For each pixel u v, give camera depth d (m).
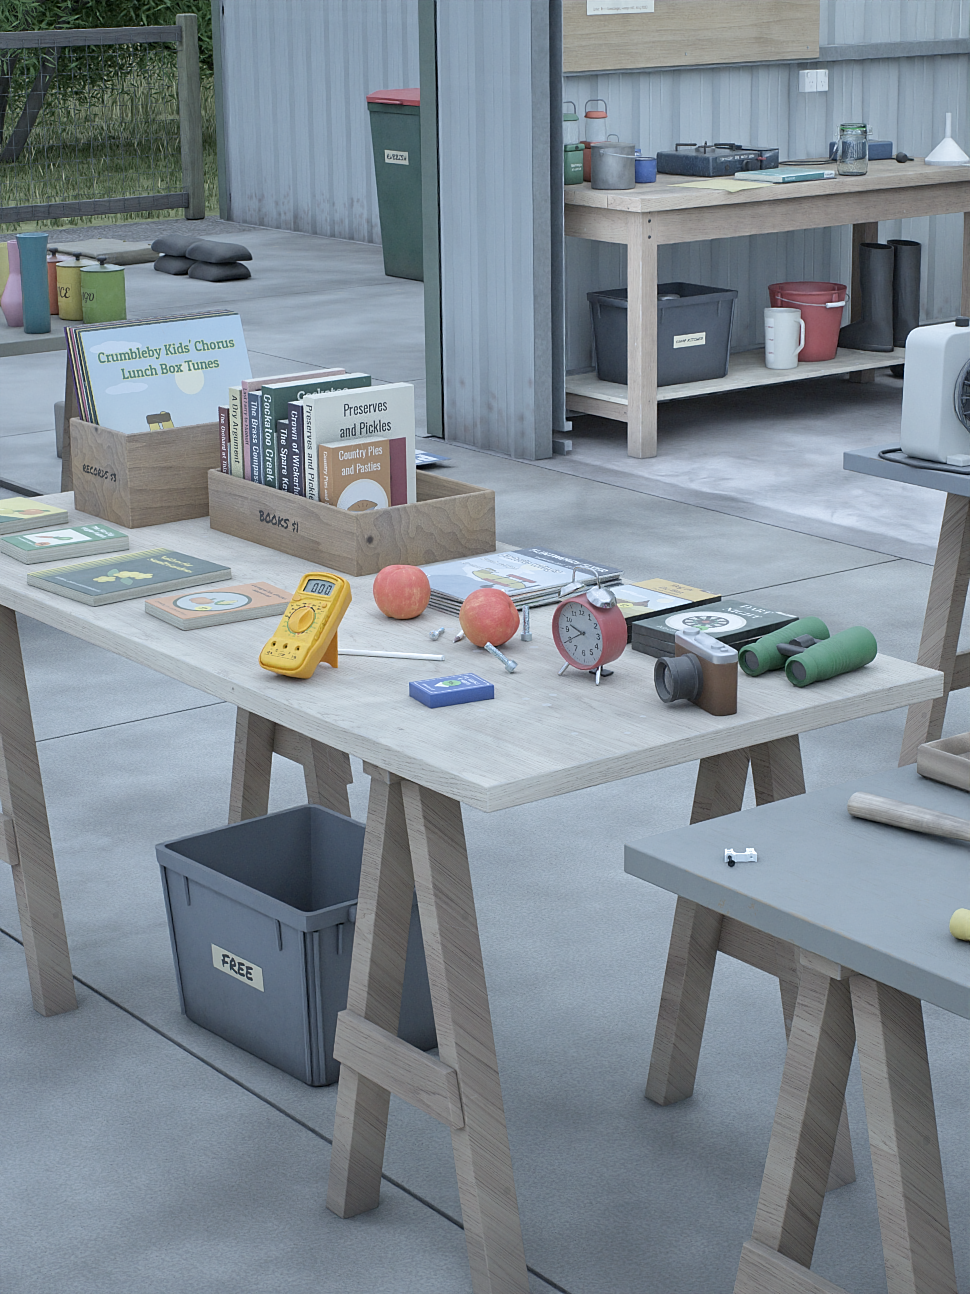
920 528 7.689
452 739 3.256
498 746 3.226
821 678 3.463
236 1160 3.830
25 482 8.494
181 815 5.311
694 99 9.531
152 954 4.598
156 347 4.550
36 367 10.690
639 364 8.646
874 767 5.549
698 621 3.620
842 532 7.653
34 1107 4.010
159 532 4.380
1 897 4.877
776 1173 2.863
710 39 9.411
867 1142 3.858
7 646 4.301
